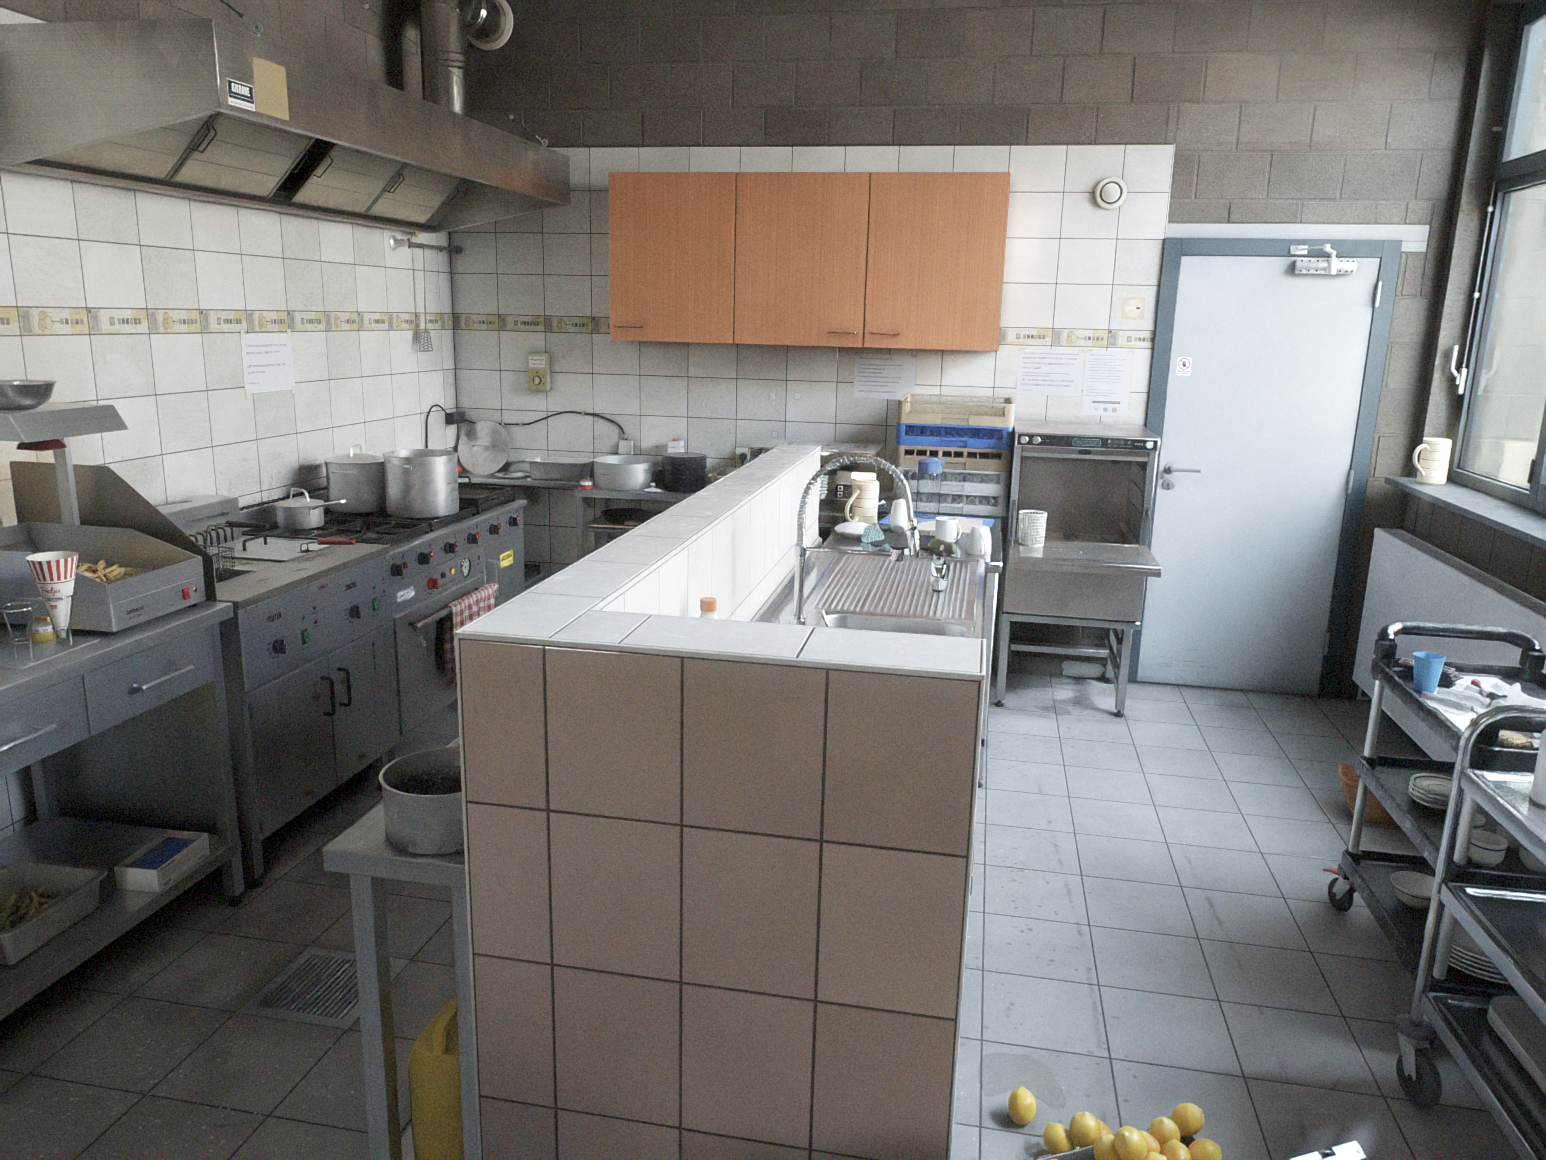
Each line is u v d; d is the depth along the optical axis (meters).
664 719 1.522
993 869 3.514
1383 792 2.962
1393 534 4.726
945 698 1.438
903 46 4.965
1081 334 5.084
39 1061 2.524
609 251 5.086
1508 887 2.513
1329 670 5.191
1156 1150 2.204
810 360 5.349
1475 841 2.596
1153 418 5.092
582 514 5.339
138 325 3.576
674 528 2.339
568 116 5.319
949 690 1.435
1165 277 4.949
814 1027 1.587
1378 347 4.846
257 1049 2.582
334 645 3.532
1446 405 4.804
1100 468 5.152
